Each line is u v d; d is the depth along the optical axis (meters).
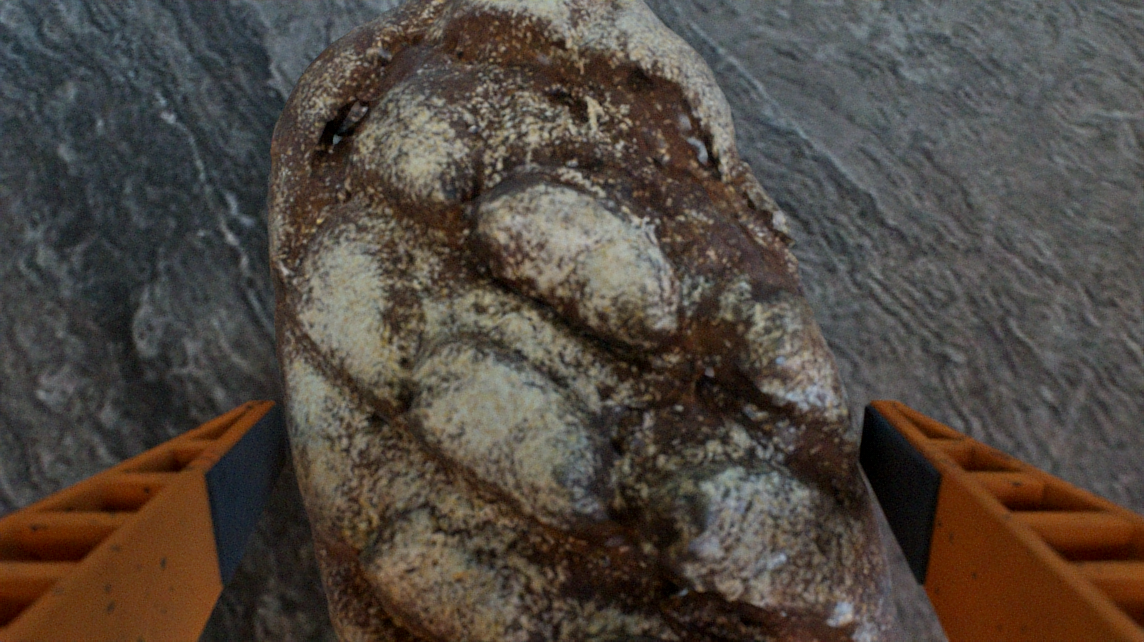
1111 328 0.238
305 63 0.276
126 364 0.240
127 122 0.269
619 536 0.126
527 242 0.132
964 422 0.229
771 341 0.127
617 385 0.133
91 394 0.237
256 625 0.213
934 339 0.237
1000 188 0.254
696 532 0.114
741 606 0.123
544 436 0.122
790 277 0.149
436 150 0.143
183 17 0.284
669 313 0.131
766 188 0.256
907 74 0.270
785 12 0.280
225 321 0.244
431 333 0.137
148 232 0.255
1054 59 0.271
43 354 0.241
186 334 0.243
